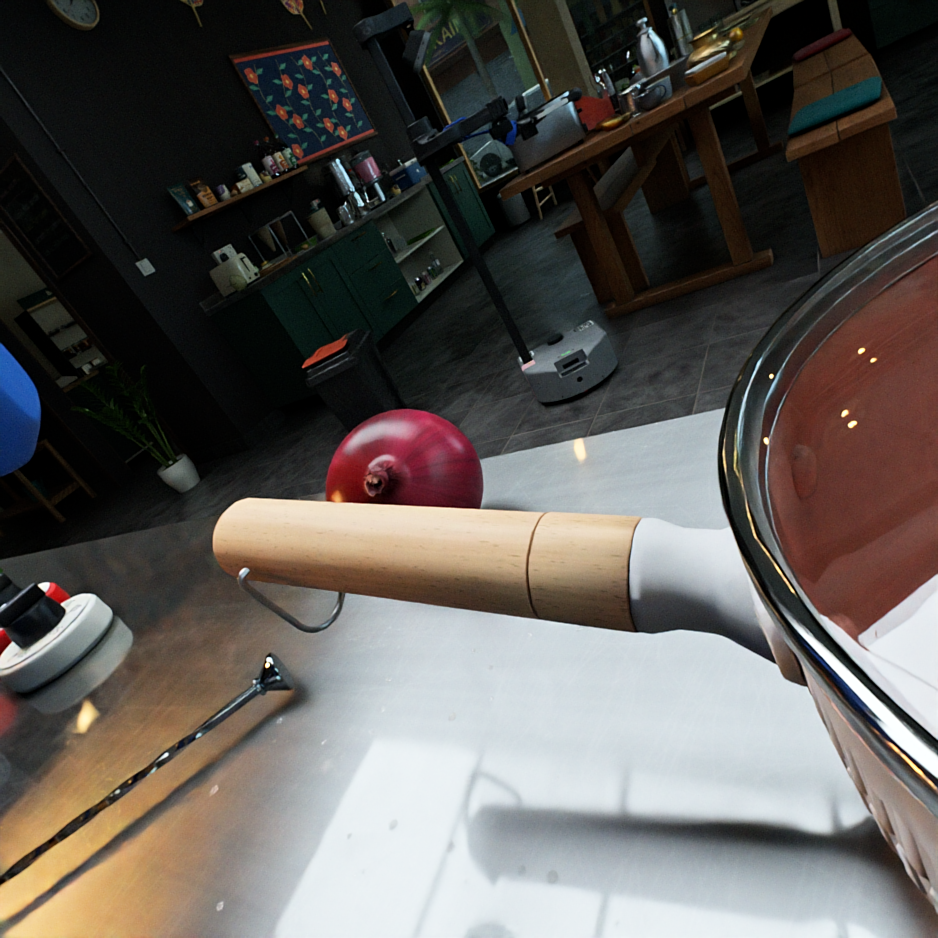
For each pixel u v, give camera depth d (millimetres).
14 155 3407
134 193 3820
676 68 2239
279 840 210
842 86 2455
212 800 243
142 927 208
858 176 2114
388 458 286
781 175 3438
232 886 204
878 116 1908
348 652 280
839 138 2075
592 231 2671
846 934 122
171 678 340
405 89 6461
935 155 2600
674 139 4074
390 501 282
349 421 2917
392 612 289
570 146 2524
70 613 440
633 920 142
